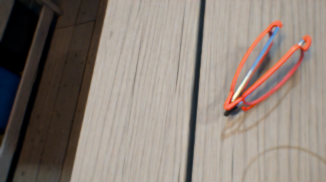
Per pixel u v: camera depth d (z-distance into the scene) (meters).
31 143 1.392
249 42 0.224
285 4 0.222
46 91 1.477
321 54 0.197
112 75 0.278
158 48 0.264
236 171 0.195
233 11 0.241
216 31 0.242
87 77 1.376
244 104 0.209
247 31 0.228
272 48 0.214
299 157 0.181
